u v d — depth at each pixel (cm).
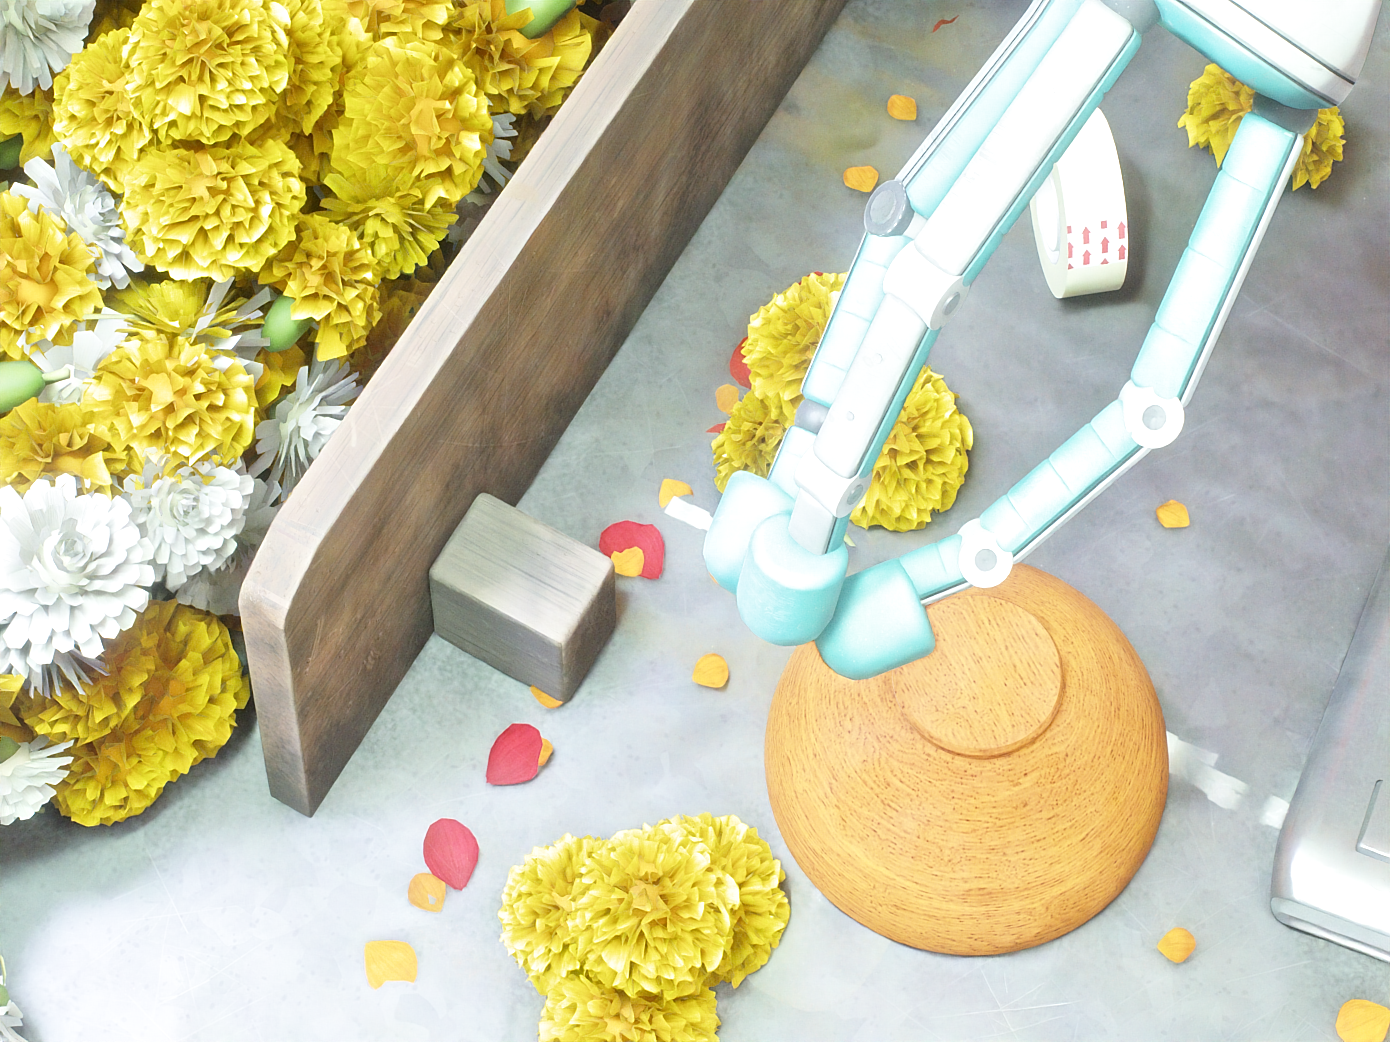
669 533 113.6
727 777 109.6
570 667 109.1
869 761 105.0
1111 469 86.9
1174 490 114.3
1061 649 106.0
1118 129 120.9
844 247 118.7
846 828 105.5
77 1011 106.0
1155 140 120.7
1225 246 85.5
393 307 111.4
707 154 116.4
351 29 106.8
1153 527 113.7
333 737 107.5
